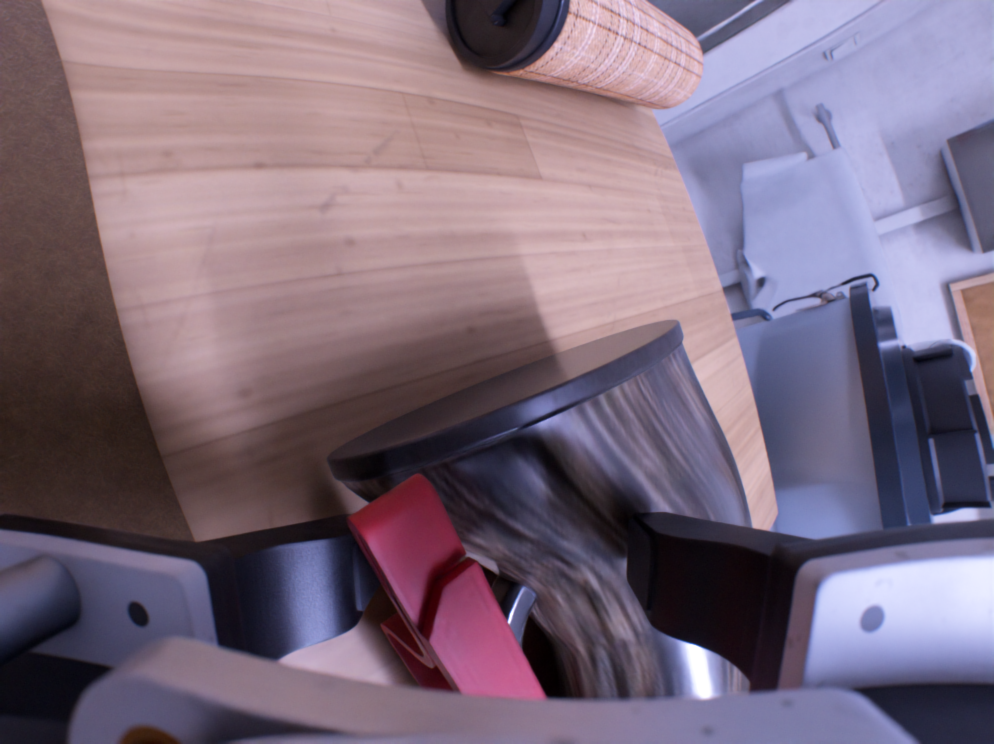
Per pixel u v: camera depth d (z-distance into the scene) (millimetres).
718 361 336
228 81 136
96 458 95
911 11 900
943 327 1031
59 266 96
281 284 138
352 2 179
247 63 142
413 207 178
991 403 974
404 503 80
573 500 105
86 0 109
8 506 81
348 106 167
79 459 93
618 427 108
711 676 124
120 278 108
